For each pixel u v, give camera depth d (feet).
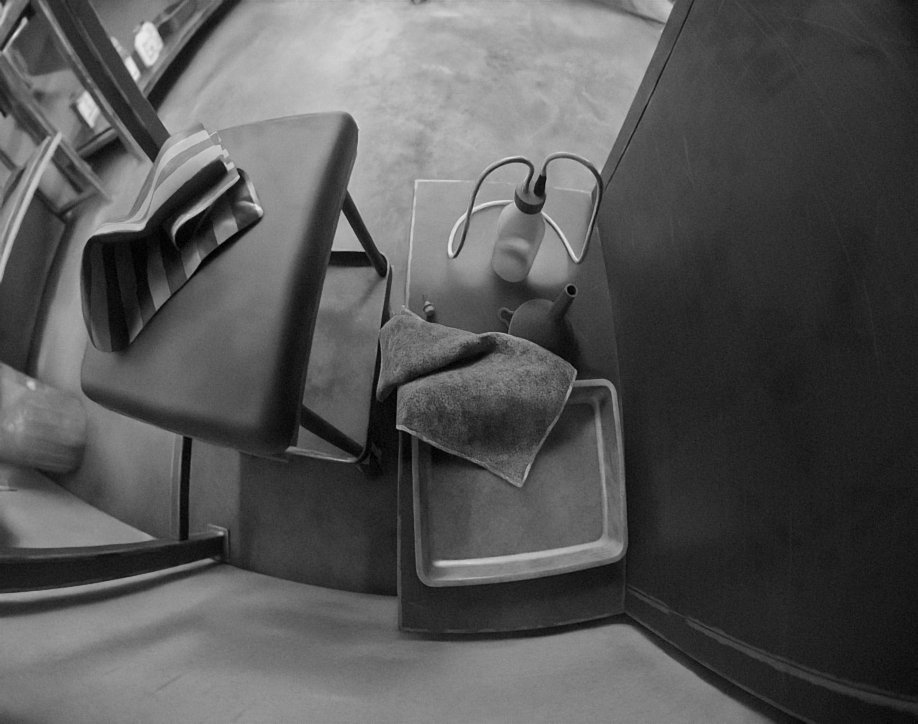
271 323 0.817
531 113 2.941
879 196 0.264
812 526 0.446
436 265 1.714
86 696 0.255
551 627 1.400
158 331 0.801
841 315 0.415
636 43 3.615
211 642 0.884
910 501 0.187
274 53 3.321
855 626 0.231
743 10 0.483
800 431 0.534
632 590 1.262
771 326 0.649
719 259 0.856
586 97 3.078
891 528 0.220
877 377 0.313
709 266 0.909
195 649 0.790
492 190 1.853
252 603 1.370
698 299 0.980
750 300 0.729
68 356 2.151
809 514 0.464
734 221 0.766
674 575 0.982
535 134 2.856
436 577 1.240
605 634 1.232
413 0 3.579
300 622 1.307
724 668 0.596
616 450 1.378
